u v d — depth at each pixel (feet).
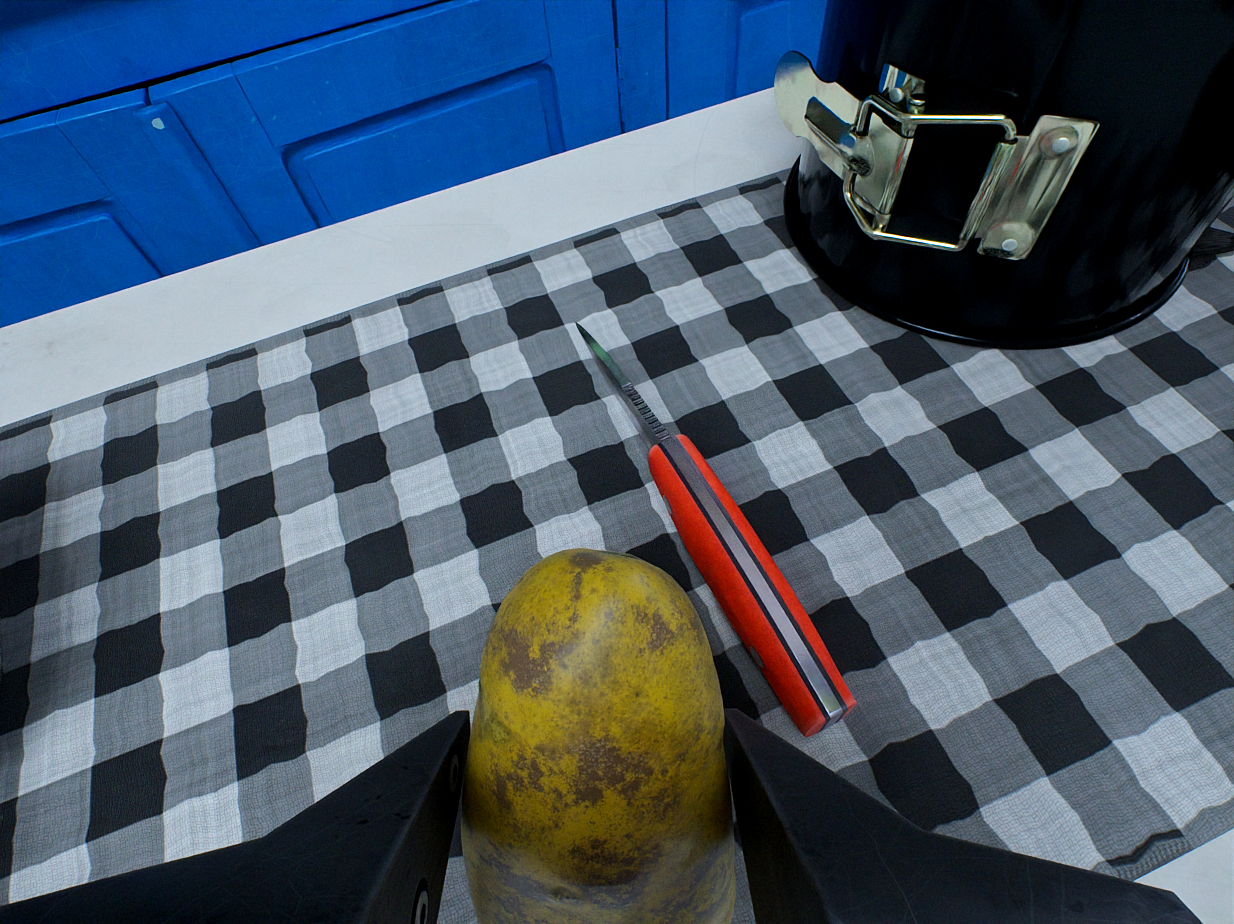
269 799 0.657
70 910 0.225
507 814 0.316
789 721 0.657
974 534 0.745
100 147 1.553
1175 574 0.704
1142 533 0.730
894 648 0.686
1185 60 0.585
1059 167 0.678
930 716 0.649
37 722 0.717
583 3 1.760
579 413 0.879
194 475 0.876
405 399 0.916
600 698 0.297
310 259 1.097
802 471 0.806
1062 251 0.759
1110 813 0.595
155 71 1.529
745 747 0.353
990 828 0.596
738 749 0.364
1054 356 0.867
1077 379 0.845
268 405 0.930
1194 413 0.805
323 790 0.657
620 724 0.299
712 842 0.340
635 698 0.299
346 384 0.939
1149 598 0.693
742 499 0.792
